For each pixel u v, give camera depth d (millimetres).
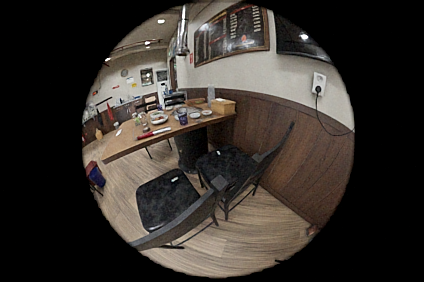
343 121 200
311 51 180
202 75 1142
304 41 173
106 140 1676
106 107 1762
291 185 616
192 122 655
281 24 192
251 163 197
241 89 755
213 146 1586
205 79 1122
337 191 234
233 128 1033
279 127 602
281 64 405
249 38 447
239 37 497
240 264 283
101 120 1700
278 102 539
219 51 729
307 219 447
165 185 497
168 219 325
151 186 471
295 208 585
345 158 205
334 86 189
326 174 339
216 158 724
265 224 576
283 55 360
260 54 475
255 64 548
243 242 464
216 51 757
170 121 685
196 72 1236
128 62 1646
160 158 1306
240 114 878
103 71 1025
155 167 1143
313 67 251
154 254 262
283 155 635
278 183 735
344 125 197
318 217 342
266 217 634
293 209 606
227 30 524
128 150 386
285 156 622
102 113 1696
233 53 623
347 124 176
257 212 694
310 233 292
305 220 465
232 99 890
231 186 538
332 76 173
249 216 671
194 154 1008
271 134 678
